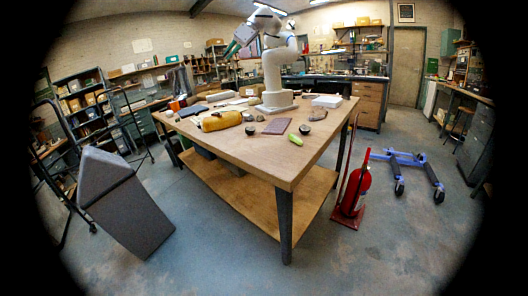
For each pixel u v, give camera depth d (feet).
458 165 3.114
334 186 3.844
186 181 5.041
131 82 7.603
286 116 2.037
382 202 3.112
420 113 8.117
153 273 2.134
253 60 15.208
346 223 2.831
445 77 6.032
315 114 1.854
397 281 1.498
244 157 1.223
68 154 5.207
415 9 5.839
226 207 3.851
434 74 7.019
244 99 3.524
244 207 3.011
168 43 8.642
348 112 1.927
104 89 5.863
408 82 8.949
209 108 3.314
